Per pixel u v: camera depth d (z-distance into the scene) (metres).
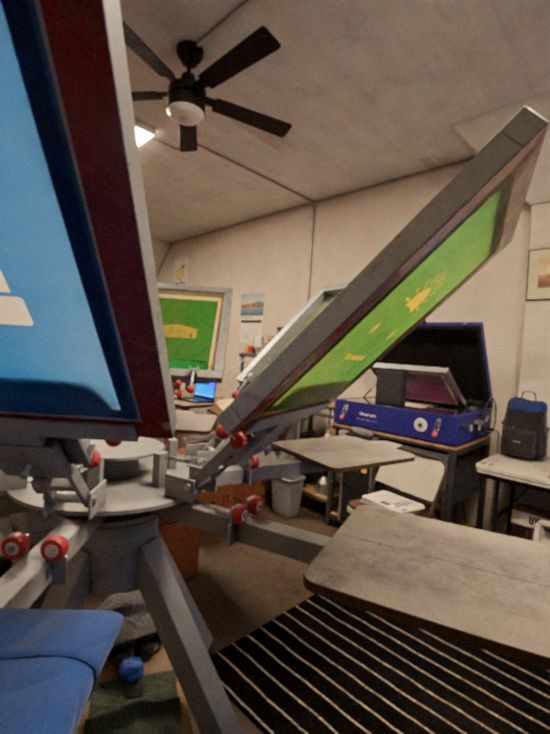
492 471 2.264
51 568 0.709
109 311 0.431
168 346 1.791
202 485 1.050
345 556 0.737
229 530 0.900
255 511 0.947
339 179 3.666
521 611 0.591
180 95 2.058
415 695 1.519
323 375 0.760
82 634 0.473
